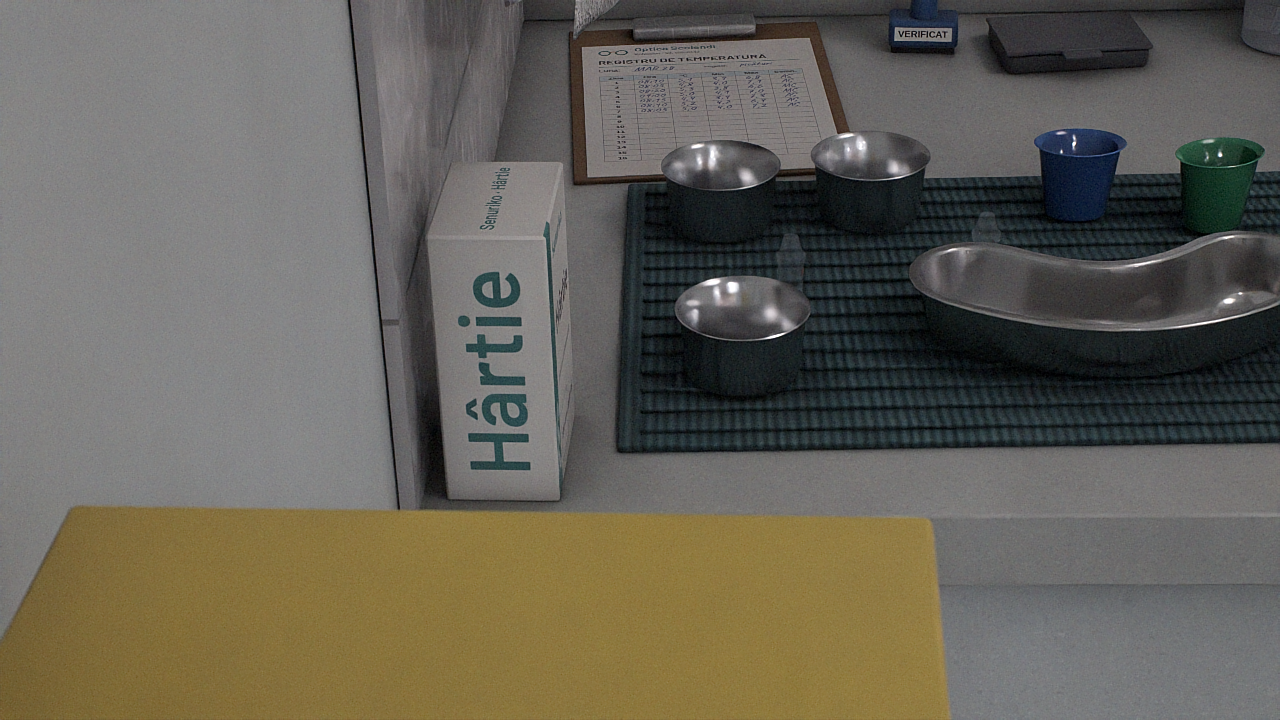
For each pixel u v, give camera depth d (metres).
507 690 0.332
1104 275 1.045
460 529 0.371
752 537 0.366
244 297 0.645
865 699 0.328
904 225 1.163
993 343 1.023
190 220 0.580
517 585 0.356
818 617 0.346
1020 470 0.967
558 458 0.949
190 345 0.579
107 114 0.503
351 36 0.834
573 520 0.372
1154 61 1.373
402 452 0.926
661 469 0.977
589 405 1.027
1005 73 1.363
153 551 0.368
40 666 0.341
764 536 0.366
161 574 0.362
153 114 0.544
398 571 0.361
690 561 0.361
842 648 0.339
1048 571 0.951
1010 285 1.064
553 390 0.929
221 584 0.359
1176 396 1.006
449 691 0.333
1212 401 1.003
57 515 0.463
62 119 0.469
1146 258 1.048
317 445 0.757
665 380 1.038
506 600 0.353
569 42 1.425
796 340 1.012
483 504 0.957
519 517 0.373
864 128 1.296
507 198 0.925
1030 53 1.352
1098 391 1.017
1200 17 1.436
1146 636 0.982
